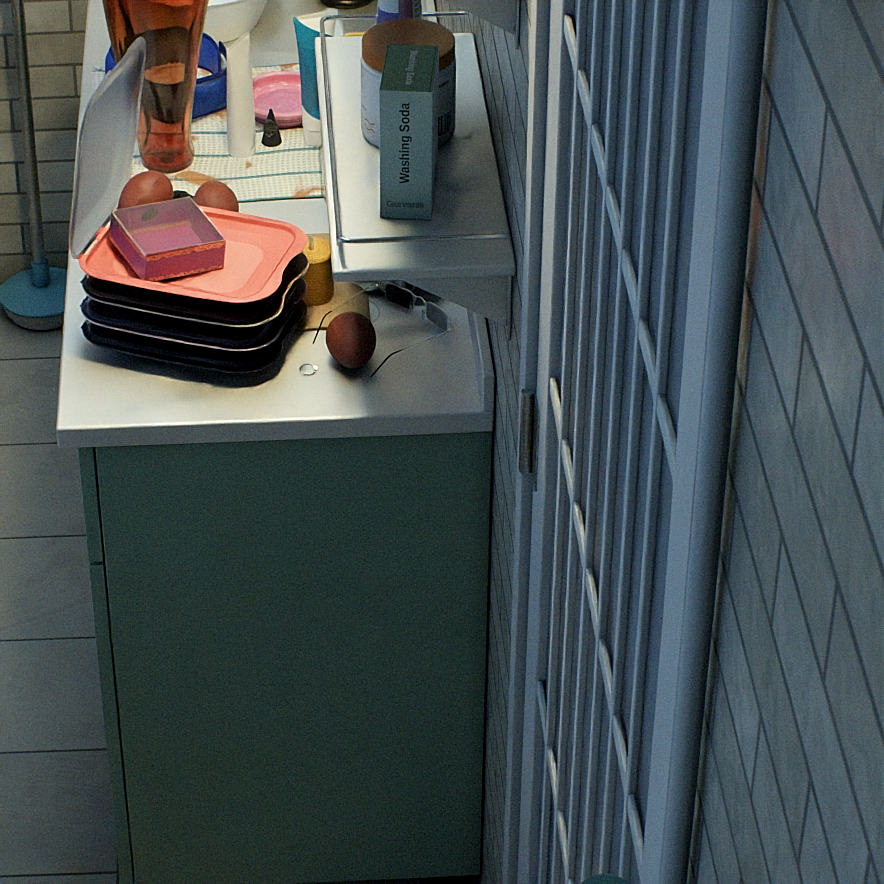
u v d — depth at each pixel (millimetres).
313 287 3177
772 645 1405
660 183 1855
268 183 3428
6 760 3792
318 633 3225
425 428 3037
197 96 3535
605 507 2153
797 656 1338
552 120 2416
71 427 3002
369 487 3097
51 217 4724
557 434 2571
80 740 3829
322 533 3133
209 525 3113
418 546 3155
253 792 3377
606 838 2243
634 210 1989
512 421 2834
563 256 2460
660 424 1844
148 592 3167
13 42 4509
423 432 3041
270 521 3116
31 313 4637
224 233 3134
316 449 3059
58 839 3665
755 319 1420
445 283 2778
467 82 3023
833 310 1224
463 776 3387
